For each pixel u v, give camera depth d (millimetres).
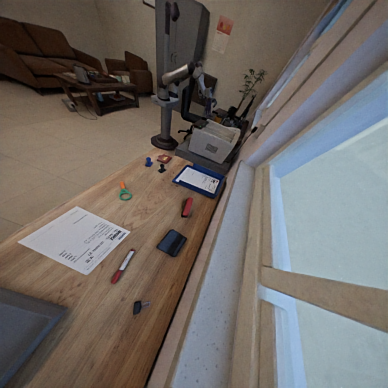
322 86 401
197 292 308
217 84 2789
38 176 1204
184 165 878
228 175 1014
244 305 292
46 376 274
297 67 1589
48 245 408
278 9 1817
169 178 757
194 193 740
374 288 154
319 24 1325
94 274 397
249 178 679
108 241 463
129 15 2349
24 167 1219
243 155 921
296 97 561
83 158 1489
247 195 582
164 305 400
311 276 218
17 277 348
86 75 1897
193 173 845
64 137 1607
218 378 227
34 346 281
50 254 396
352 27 425
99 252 435
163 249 446
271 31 1991
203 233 596
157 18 2048
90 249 433
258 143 713
